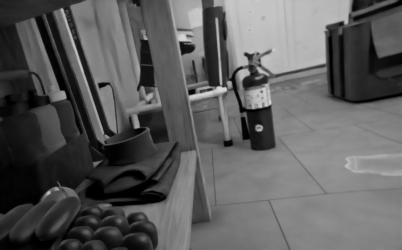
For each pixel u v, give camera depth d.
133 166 0.608
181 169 0.679
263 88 1.218
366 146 1.089
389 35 1.472
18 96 0.778
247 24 2.832
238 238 0.748
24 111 0.594
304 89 2.338
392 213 0.719
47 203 0.425
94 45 1.571
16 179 0.609
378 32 1.484
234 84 1.295
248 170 1.126
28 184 0.607
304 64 2.827
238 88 3.241
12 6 0.641
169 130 0.794
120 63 1.985
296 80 2.836
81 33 1.429
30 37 1.001
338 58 1.676
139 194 0.583
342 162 1.010
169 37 0.724
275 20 2.774
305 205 0.817
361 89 1.581
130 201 0.573
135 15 2.702
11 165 0.637
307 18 2.720
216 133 1.725
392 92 1.560
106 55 1.733
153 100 2.047
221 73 1.502
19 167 0.599
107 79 1.680
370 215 0.722
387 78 1.538
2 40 0.817
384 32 1.479
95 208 0.432
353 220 0.715
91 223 0.398
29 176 0.600
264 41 2.845
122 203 0.573
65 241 0.359
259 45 2.864
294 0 2.700
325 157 1.077
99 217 0.427
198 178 0.817
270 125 1.262
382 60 1.511
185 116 0.773
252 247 0.703
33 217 0.387
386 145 1.064
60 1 0.690
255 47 2.876
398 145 1.047
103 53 1.688
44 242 0.363
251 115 1.268
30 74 0.829
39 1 0.652
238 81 3.157
